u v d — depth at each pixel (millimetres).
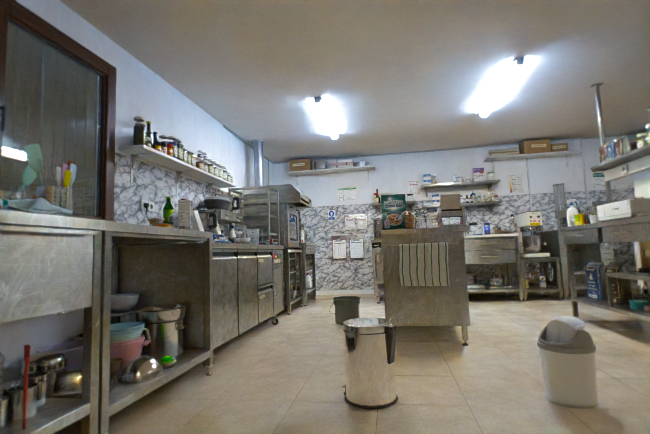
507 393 1874
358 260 6006
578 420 1559
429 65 3225
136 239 2543
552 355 1739
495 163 5801
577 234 3416
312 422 1636
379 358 1776
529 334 3099
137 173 2876
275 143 5303
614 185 5500
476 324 3584
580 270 4916
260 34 2678
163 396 2015
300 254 5293
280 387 2083
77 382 1591
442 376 2160
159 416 1760
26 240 1197
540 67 3339
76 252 1386
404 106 4122
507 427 1522
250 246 3136
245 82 3408
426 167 5967
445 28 2692
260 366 2494
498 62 3219
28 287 1195
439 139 5416
